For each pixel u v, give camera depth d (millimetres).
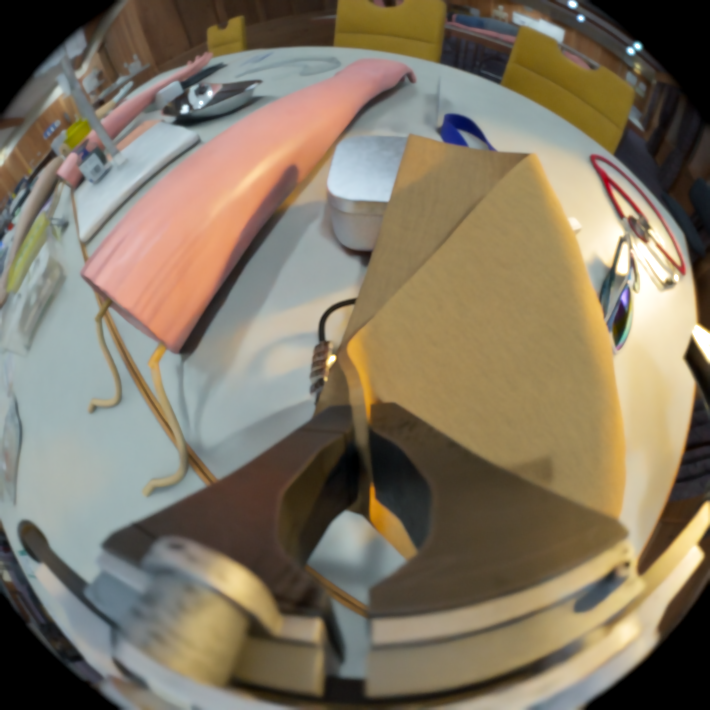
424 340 120
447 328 117
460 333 115
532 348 101
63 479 162
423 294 121
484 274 111
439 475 54
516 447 99
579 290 94
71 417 182
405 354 120
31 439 175
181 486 164
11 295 277
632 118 520
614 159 269
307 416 175
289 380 182
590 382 89
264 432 173
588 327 91
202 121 319
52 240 269
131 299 116
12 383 202
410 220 142
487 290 111
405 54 499
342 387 137
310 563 146
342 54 406
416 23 367
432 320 119
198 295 156
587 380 90
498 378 106
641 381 161
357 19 425
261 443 171
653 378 160
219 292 205
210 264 155
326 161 245
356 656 118
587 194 228
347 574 143
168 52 984
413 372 119
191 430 175
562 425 92
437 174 141
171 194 129
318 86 200
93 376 193
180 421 177
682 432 136
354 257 206
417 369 119
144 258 119
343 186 151
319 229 216
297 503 58
